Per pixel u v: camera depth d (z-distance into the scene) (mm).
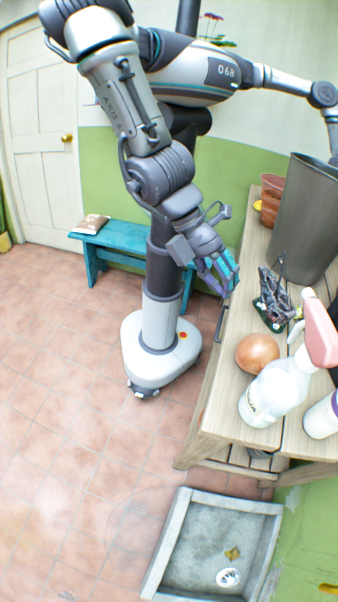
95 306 1605
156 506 865
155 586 502
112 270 1862
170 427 1134
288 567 474
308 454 316
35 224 1870
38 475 873
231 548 698
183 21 278
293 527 619
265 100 811
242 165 1093
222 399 378
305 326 247
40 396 1147
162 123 195
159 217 252
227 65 318
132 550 705
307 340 240
